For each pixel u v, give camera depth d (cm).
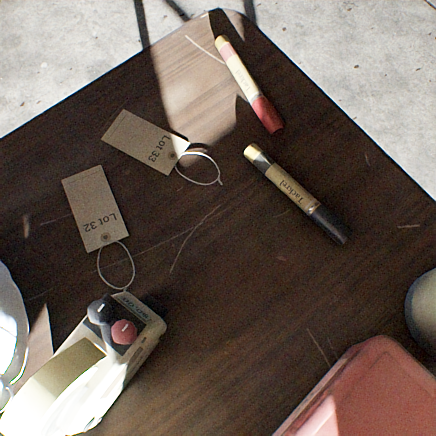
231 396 40.7
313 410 34.0
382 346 35.5
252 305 43.5
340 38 146.4
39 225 46.4
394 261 44.9
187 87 52.1
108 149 49.3
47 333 42.6
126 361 34.3
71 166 48.7
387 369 35.0
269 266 44.8
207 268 44.7
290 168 48.5
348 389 34.4
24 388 28.6
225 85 52.2
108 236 45.7
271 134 48.7
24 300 43.7
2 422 28.8
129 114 50.7
